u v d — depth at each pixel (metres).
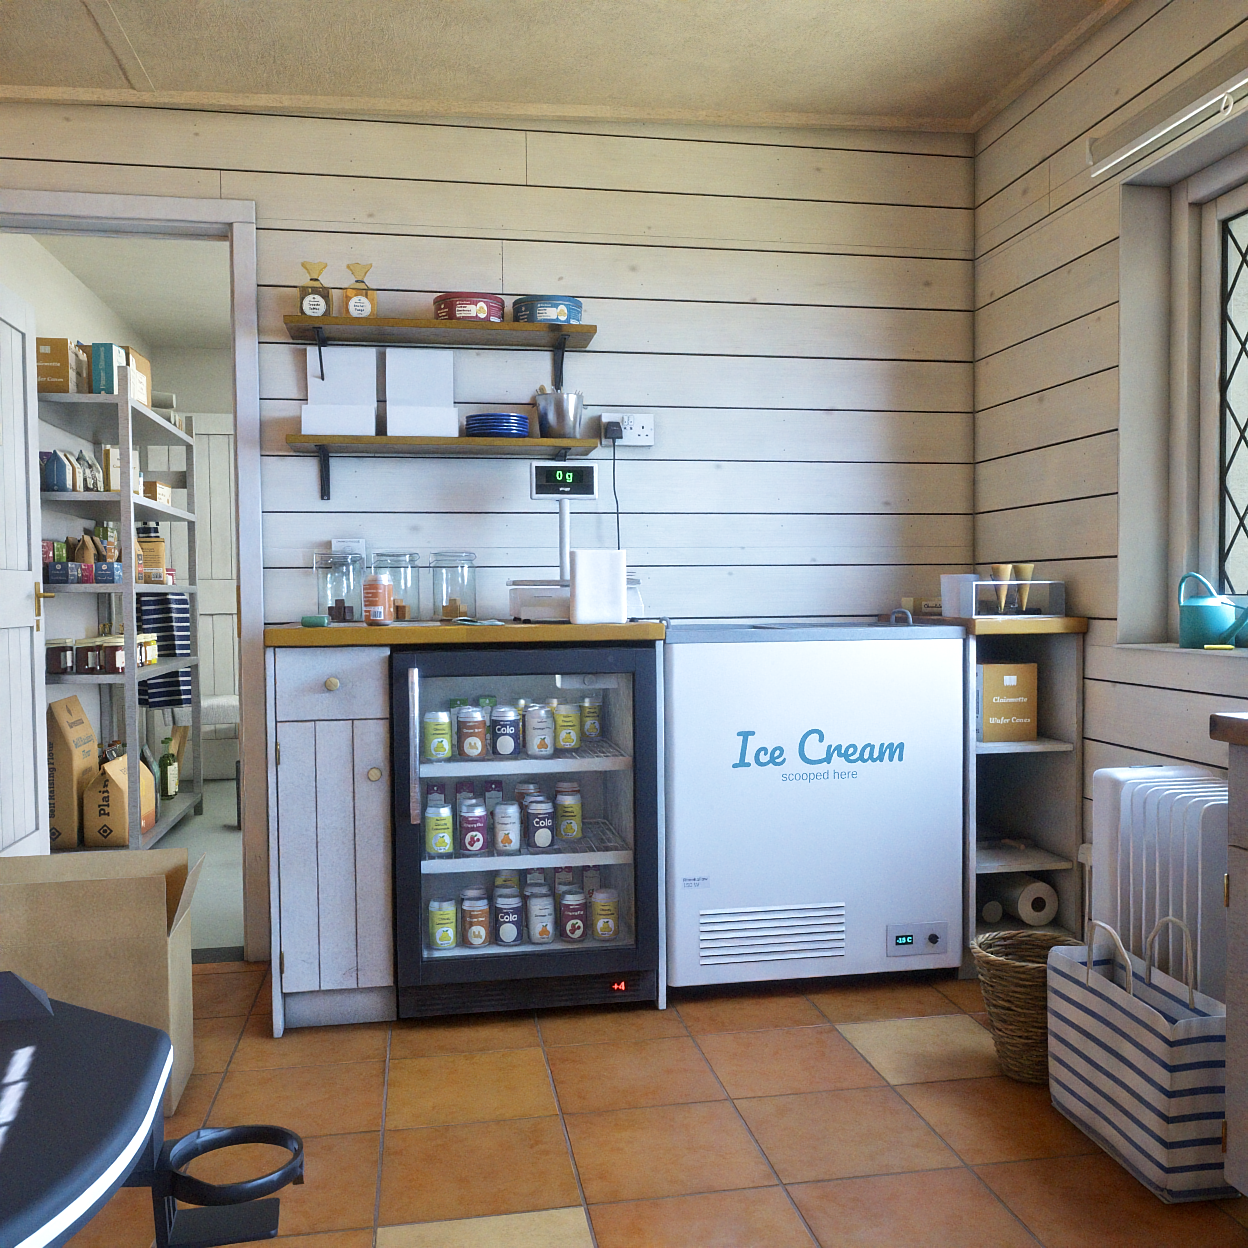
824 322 3.372
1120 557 2.753
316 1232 1.802
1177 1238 1.762
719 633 2.741
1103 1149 2.039
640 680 2.660
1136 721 2.696
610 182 3.249
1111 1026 2.021
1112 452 2.773
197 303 5.359
